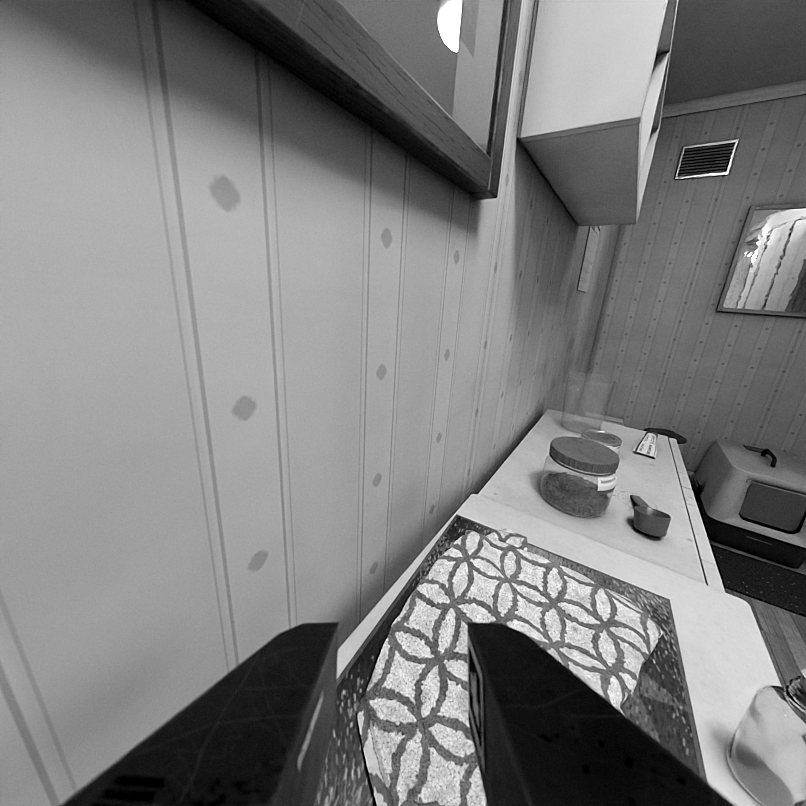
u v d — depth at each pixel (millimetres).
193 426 172
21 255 113
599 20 370
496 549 379
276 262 191
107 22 118
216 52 146
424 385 373
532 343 771
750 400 1945
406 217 282
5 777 139
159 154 137
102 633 157
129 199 133
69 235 121
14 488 123
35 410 123
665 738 257
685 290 1997
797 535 1504
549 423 958
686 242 1949
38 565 133
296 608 271
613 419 2261
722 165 1797
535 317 742
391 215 266
